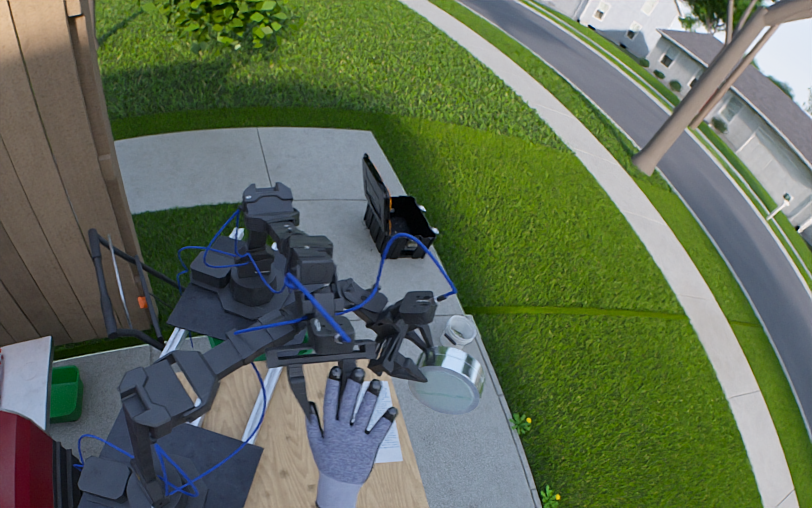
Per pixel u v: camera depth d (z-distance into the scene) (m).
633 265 3.107
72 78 0.720
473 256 2.623
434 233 2.339
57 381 1.788
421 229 2.458
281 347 0.537
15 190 0.978
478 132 3.397
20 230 1.134
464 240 2.671
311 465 1.007
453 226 2.687
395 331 0.617
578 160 3.791
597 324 2.650
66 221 1.183
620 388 2.467
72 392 1.808
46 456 0.840
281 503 0.963
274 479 0.979
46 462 0.835
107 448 0.893
